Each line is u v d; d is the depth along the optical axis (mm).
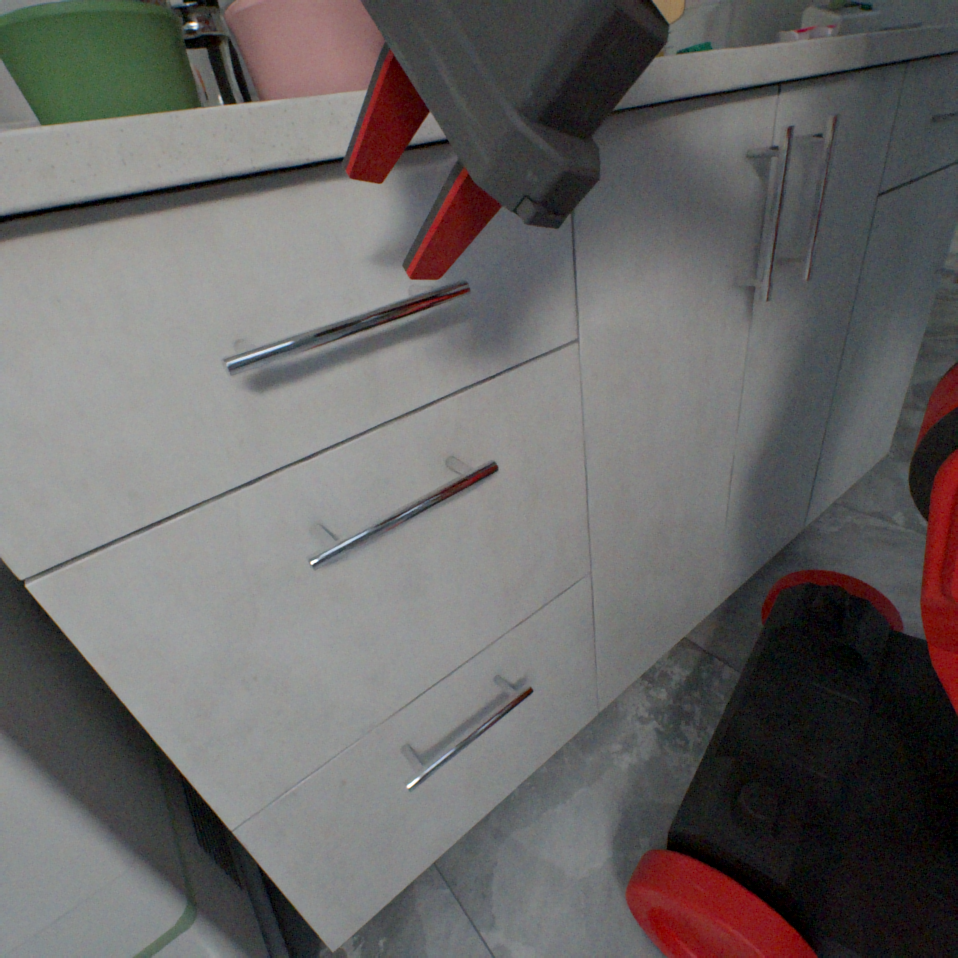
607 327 527
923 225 912
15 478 288
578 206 451
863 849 576
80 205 279
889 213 816
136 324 296
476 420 468
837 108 631
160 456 327
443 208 212
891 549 1158
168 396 318
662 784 827
